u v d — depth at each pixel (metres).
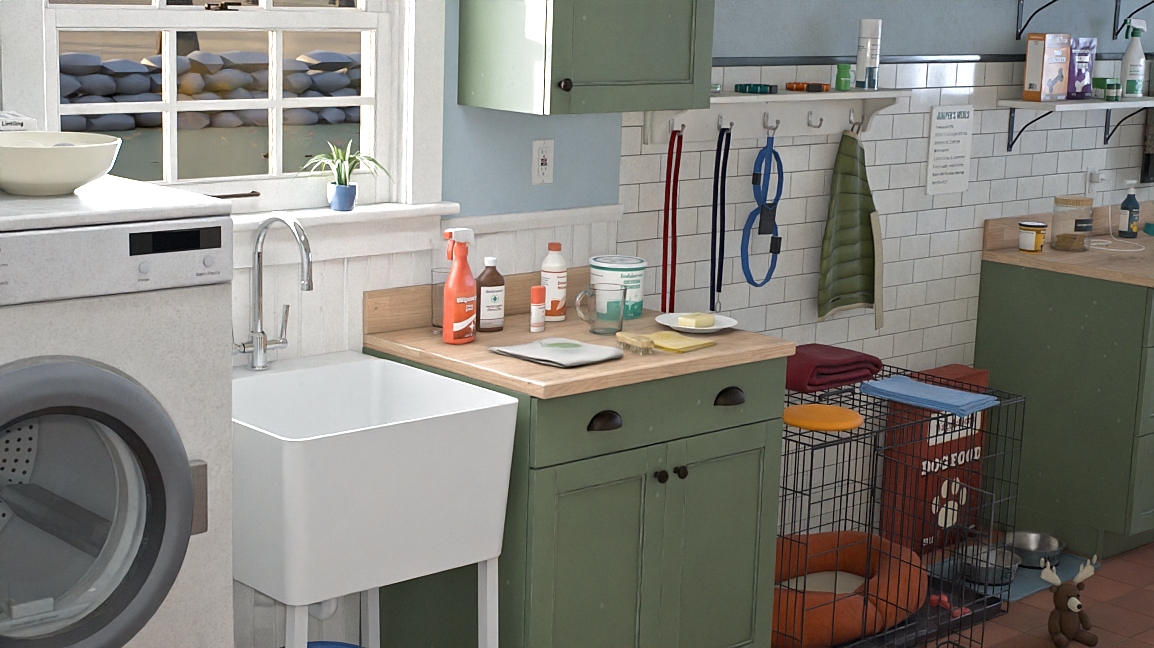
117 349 2.829
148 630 2.951
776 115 5.066
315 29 4.065
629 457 4.011
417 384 4.025
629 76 4.233
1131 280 5.492
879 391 4.963
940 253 5.731
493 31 4.183
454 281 4.111
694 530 4.211
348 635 4.353
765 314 5.203
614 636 4.084
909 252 5.620
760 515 4.358
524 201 4.508
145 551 2.894
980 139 5.777
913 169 5.564
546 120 4.514
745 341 4.282
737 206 5.047
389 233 4.219
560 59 4.069
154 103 3.825
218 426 2.978
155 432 2.844
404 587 4.211
